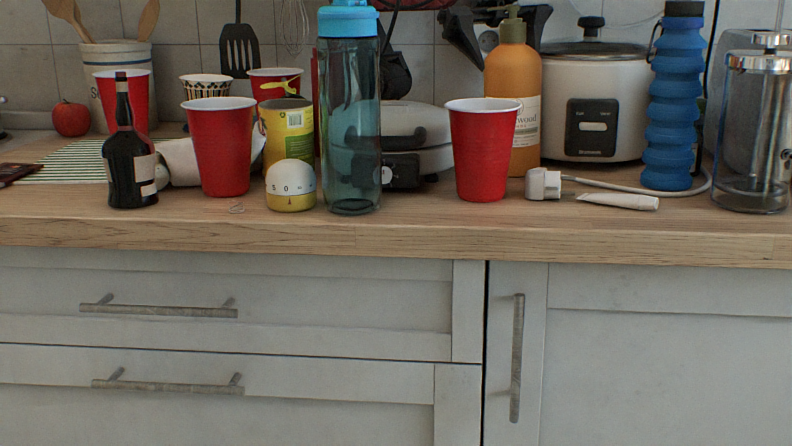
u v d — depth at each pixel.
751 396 0.912
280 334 0.947
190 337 0.963
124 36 1.433
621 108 1.045
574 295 0.887
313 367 0.957
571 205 0.913
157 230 0.880
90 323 0.972
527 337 0.911
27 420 1.042
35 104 1.497
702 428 0.933
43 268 0.963
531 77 1.001
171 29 1.419
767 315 0.869
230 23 1.333
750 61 0.821
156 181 0.970
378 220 0.864
